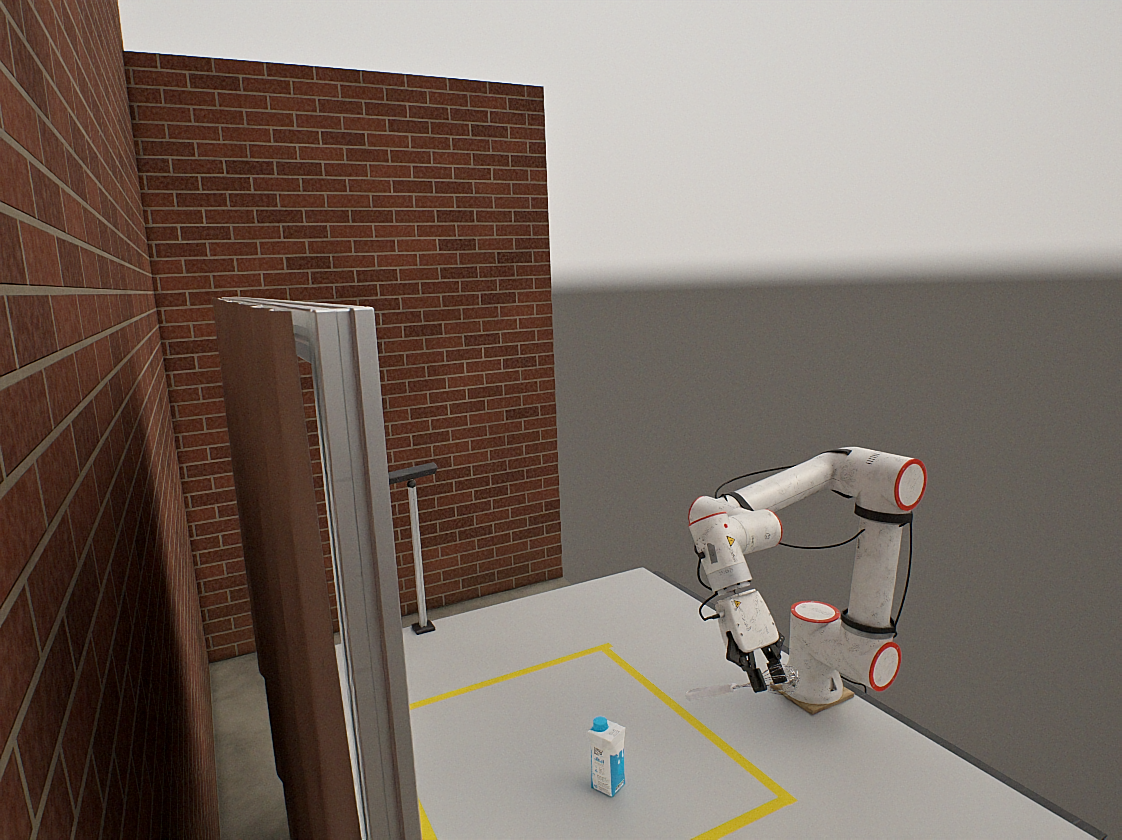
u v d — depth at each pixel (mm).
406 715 545
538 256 4100
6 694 472
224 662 3624
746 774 1517
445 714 1773
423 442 3957
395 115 3614
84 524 836
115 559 1036
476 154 3839
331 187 3528
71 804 592
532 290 4116
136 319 2027
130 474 1373
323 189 3512
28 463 617
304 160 3451
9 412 578
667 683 1872
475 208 3884
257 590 1426
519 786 1509
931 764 1519
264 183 3386
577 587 2477
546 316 4183
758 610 1326
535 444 4282
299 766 896
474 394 4052
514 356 4129
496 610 2327
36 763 514
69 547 736
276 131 3374
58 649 629
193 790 1721
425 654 2066
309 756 707
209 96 3223
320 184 3502
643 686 1863
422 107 3669
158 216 3207
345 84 3481
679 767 1548
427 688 1891
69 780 598
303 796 906
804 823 1372
